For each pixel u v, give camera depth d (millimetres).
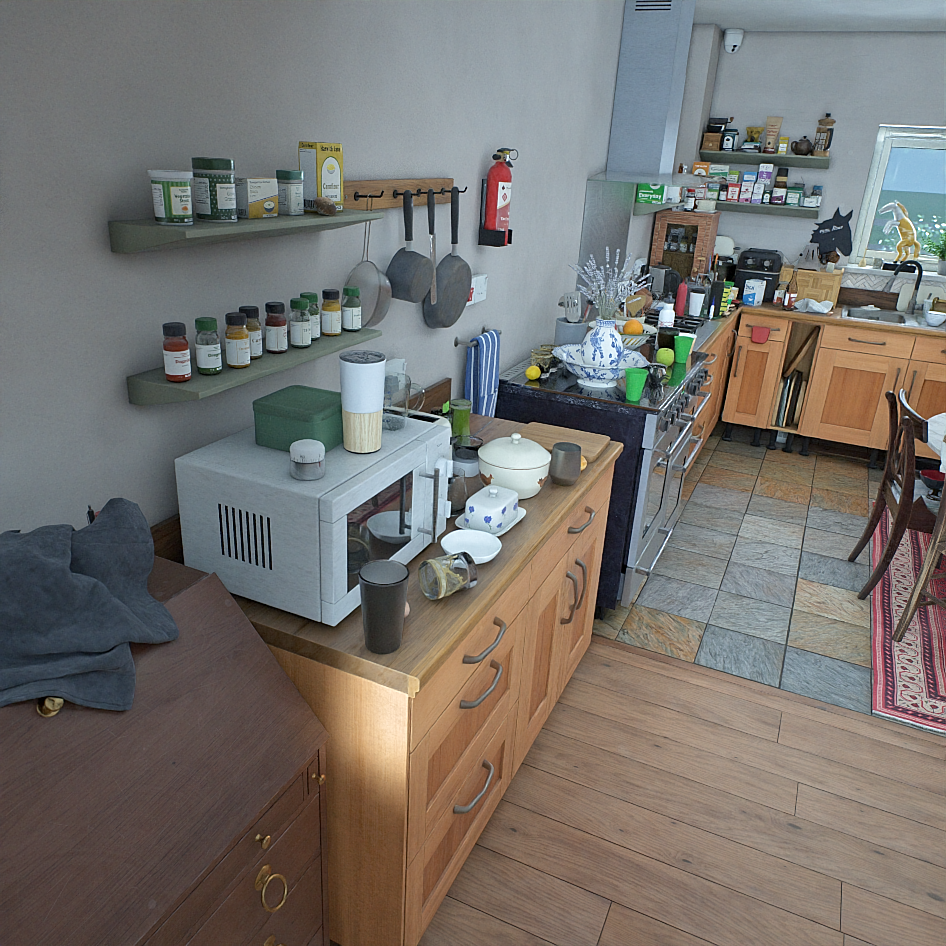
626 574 3050
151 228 1292
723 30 4975
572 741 2541
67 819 1032
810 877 2106
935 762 2542
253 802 1232
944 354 4570
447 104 2295
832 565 3759
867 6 3976
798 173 5104
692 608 3332
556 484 2155
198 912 1160
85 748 1089
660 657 2993
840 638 3182
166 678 1223
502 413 3042
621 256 4448
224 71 1494
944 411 4674
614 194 4057
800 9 4154
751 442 5290
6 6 1104
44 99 1183
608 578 3085
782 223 5238
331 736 1488
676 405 2984
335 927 1687
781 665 2988
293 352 1657
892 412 3521
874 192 5140
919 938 1956
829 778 2450
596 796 2330
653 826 2237
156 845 1098
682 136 5029
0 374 1211
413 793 1490
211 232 1316
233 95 1527
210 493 1467
